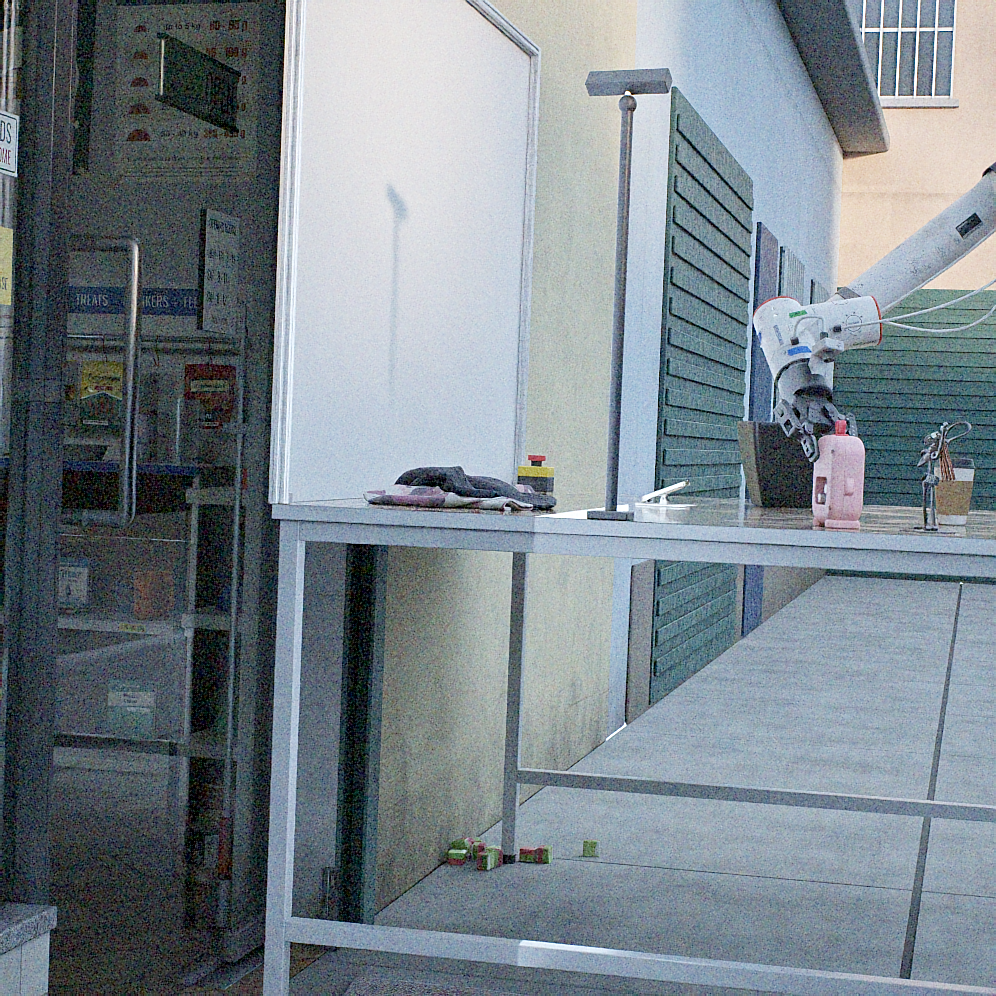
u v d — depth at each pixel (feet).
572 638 19.228
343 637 12.210
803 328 10.208
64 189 8.996
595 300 19.568
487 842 15.607
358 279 11.054
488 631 15.869
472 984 11.527
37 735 8.986
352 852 12.433
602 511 9.520
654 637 23.814
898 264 10.608
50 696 9.101
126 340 9.477
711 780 18.940
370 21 11.048
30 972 8.772
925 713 24.516
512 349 14.626
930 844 16.236
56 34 8.850
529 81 14.753
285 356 9.851
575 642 19.384
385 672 13.122
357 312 11.064
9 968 8.575
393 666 13.298
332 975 11.601
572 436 18.775
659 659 24.046
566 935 12.761
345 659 12.209
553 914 13.315
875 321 10.107
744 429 12.811
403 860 13.757
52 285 8.924
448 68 12.619
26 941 8.651
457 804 15.154
